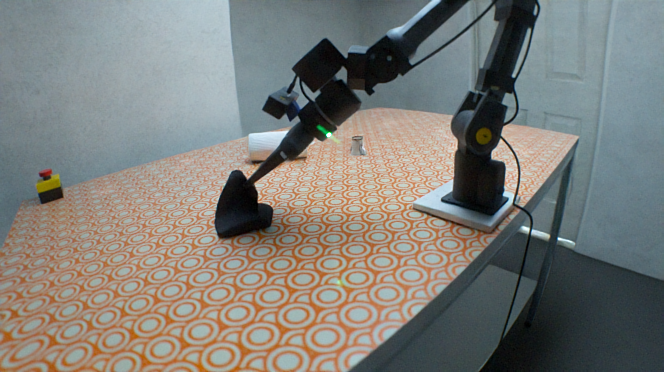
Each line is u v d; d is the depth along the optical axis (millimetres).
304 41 2332
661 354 1037
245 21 2012
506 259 1822
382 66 479
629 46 1270
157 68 1070
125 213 642
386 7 2380
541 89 1778
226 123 1295
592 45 1454
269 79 2230
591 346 1105
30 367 266
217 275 437
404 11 2274
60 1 799
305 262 459
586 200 1679
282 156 510
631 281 1414
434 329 1104
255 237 532
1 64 746
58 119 882
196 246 511
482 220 501
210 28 1156
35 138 843
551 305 1391
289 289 405
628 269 1506
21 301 361
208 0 1119
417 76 2370
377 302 372
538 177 682
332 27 2457
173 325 342
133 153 1084
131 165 1087
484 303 1191
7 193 816
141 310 364
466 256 439
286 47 2252
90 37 887
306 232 538
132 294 392
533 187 633
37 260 460
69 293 383
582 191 1719
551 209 1915
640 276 1438
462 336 1050
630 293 1338
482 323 1092
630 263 1484
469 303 1205
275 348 314
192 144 1224
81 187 823
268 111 484
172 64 1101
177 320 351
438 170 767
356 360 294
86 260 467
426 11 458
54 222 607
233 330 339
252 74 2141
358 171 795
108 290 397
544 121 1827
